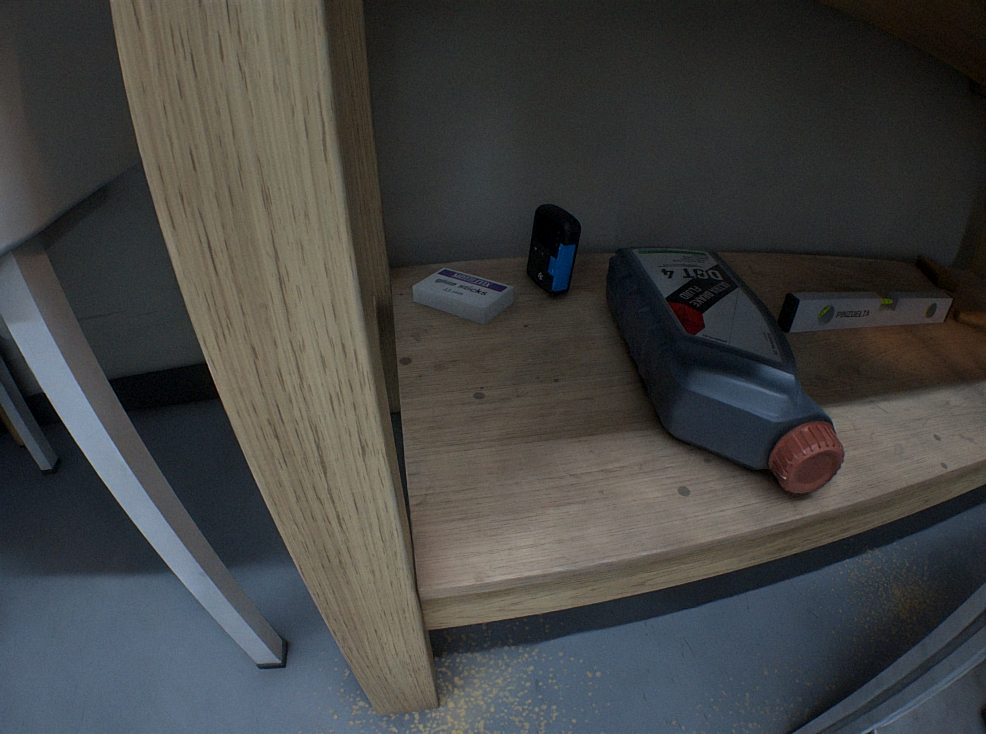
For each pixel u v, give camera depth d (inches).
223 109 5.32
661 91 26.58
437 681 21.35
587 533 15.56
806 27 23.05
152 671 21.12
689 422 16.94
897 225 34.08
